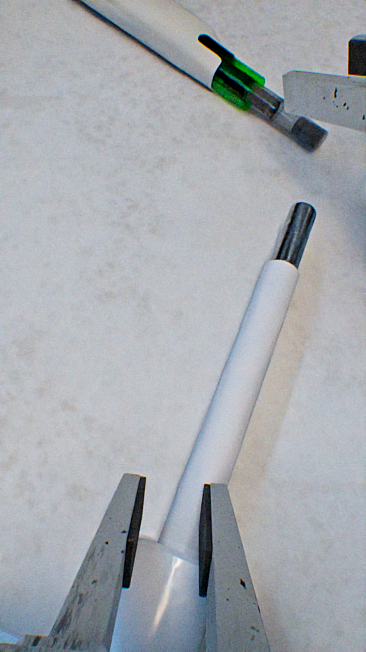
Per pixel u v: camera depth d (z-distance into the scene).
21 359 0.209
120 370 0.211
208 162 0.266
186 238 0.244
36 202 0.244
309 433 0.208
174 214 0.249
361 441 0.208
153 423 0.203
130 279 0.231
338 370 0.221
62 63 0.287
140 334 0.219
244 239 0.247
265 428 0.207
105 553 0.129
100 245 0.237
